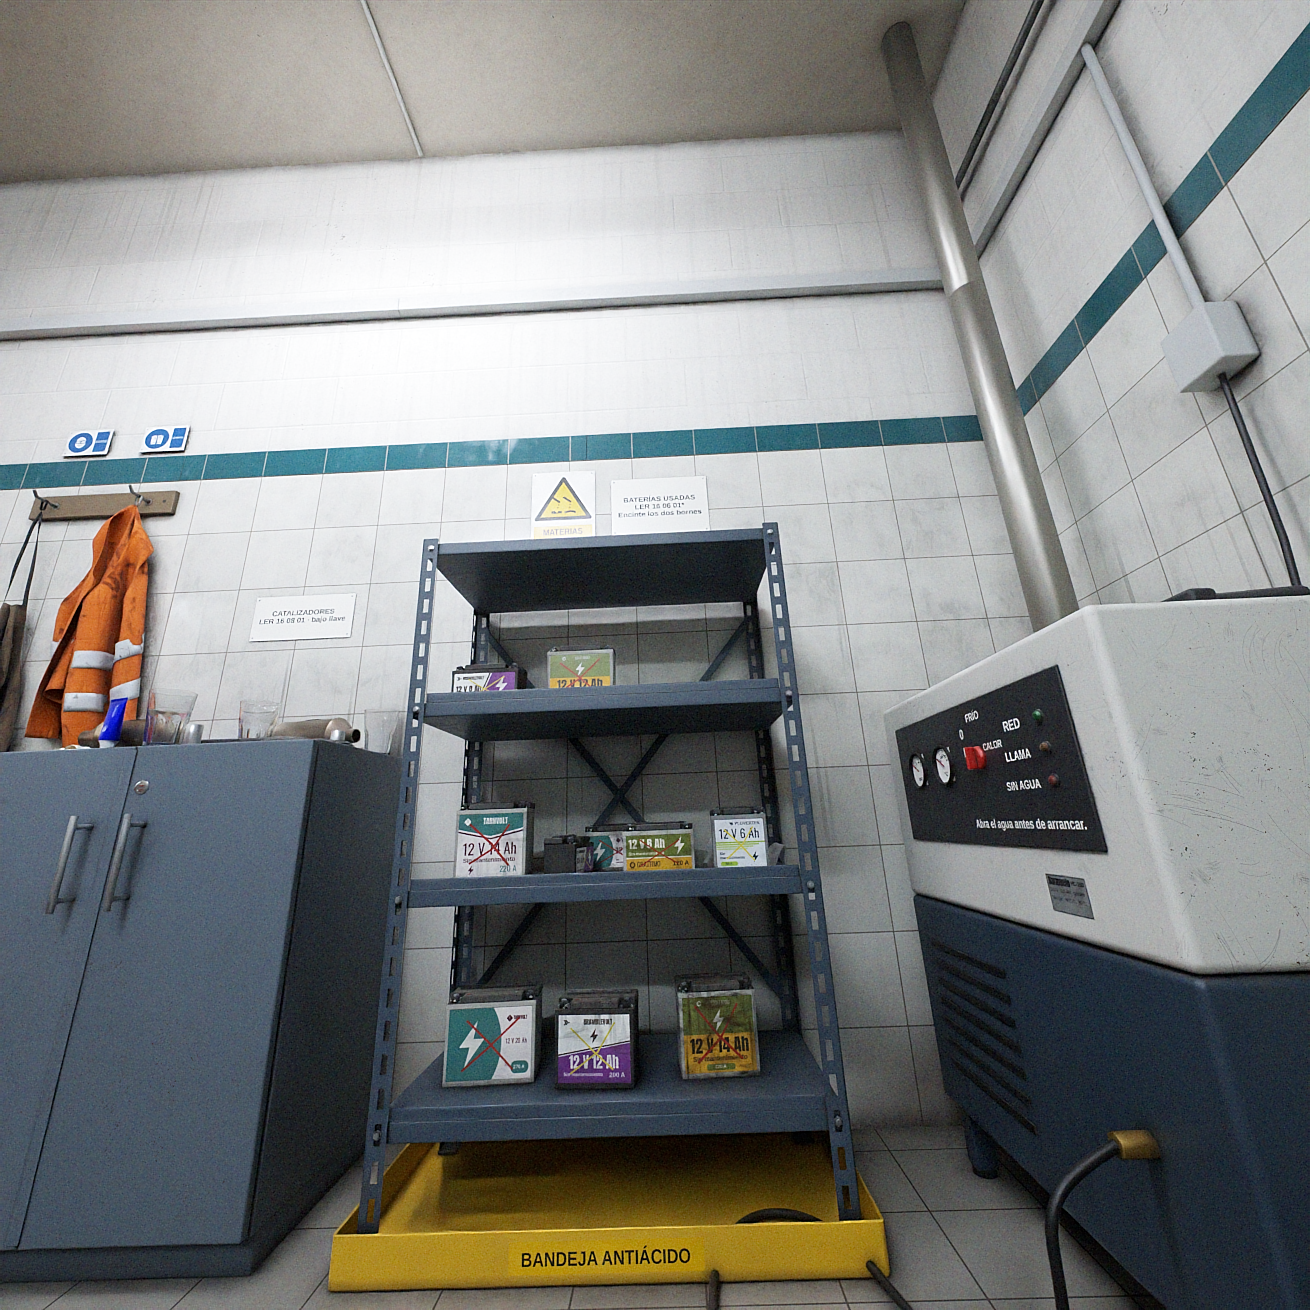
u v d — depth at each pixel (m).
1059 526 1.623
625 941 1.436
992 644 1.647
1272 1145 0.556
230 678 1.684
